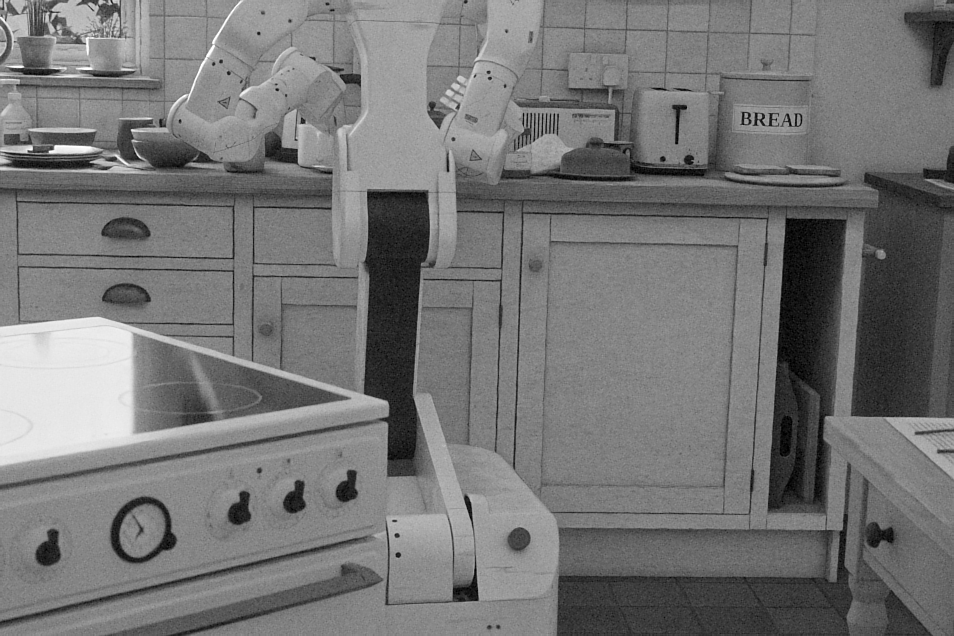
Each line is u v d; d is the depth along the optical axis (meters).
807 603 3.665
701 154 3.800
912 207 3.877
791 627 3.514
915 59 4.172
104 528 1.516
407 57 3.091
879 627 2.119
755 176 3.648
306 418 1.655
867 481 2.080
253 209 3.570
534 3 3.107
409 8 3.086
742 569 3.824
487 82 3.089
